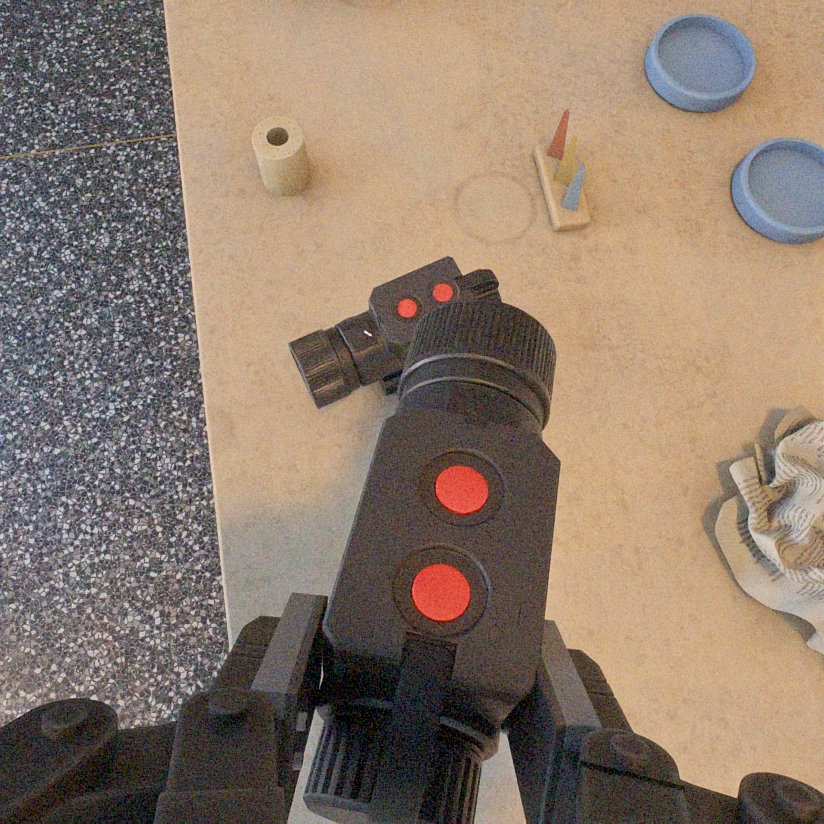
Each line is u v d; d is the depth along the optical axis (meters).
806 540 0.371
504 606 0.117
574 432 0.420
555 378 0.429
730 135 0.483
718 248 0.458
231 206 0.458
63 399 1.248
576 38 0.504
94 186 1.373
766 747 0.372
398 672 0.114
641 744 0.089
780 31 0.510
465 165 0.471
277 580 0.391
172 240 1.343
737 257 0.456
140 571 1.166
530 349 0.171
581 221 0.451
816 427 0.391
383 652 0.111
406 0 0.510
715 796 0.091
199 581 1.164
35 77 1.443
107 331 1.287
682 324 0.441
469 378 0.163
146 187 1.375
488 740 0.124
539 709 0.107
